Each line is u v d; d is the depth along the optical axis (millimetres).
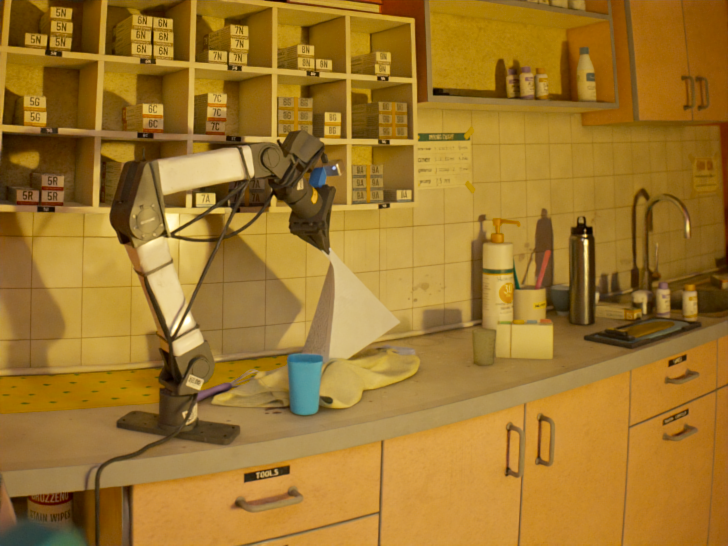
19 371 1342
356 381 1284
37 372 1356
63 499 1128
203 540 987
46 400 1199
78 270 1450
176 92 1527
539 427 1306
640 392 1452
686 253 2317
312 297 1664
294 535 1050
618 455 1390
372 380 1321
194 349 1101
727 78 2251
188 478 1001
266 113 1555
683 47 2154
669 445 1470
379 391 1300
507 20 2093
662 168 2329
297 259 1668
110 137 1402
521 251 1971
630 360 1429
